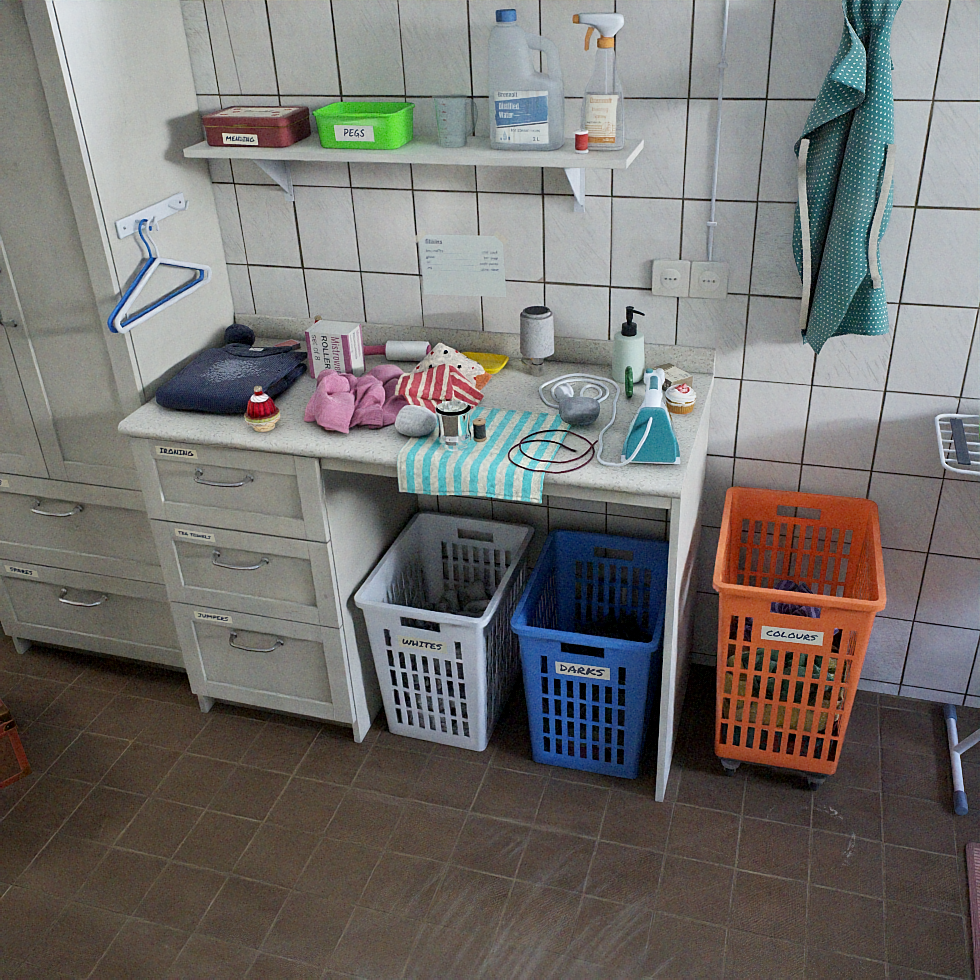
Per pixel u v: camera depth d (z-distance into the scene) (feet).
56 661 9.638
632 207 7.353
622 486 6.397
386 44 7.293
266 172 7.711
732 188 7.083
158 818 7.908
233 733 8.695
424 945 6.850
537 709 7.911
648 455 6.454
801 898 7.049
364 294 8.346
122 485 8.163
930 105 6.476
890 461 7.727
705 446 7.919
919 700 8.697
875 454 7.736
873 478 7.834
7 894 7.346
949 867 7.219
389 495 8.513
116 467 8.105
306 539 7.492
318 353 7.838
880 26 6.146
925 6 6.223
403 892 7.223
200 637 8.402
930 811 7.661
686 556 7.375
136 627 9.008
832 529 8.152
